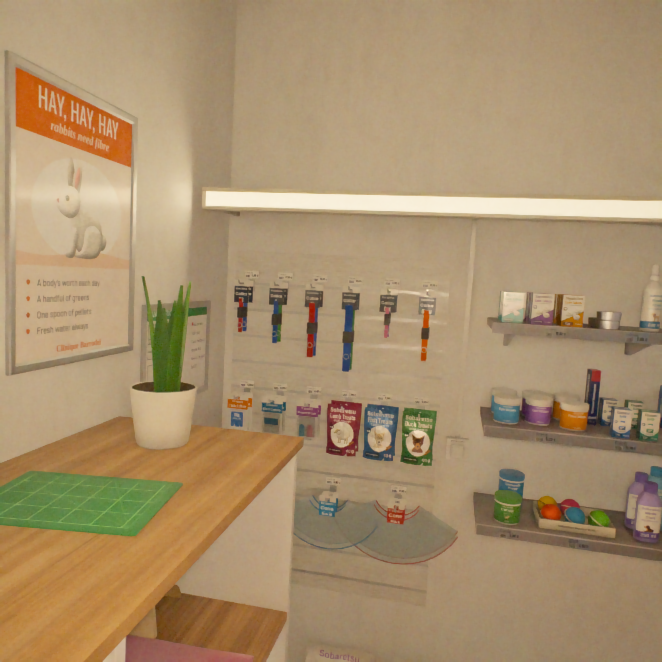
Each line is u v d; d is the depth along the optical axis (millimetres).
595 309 1925
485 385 2024
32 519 883
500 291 1891
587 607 2011
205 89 1903
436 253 2023
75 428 1365
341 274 2085
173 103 1704
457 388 2046
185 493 1022
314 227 2111
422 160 2008
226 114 2083
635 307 1898
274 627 1364
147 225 1611
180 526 890
